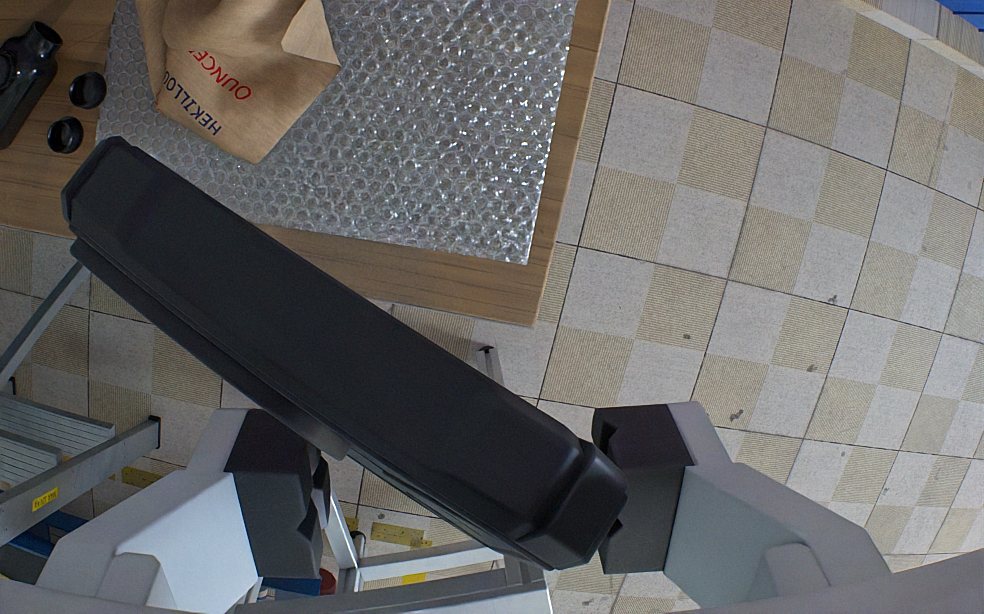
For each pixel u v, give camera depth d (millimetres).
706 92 1281
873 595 52
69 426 1162
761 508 76
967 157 1337
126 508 74
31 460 929
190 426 1420
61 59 464
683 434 91
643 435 92
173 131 488
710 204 1344
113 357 1368
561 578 1575
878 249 1389
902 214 1369
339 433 72
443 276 531
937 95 1294
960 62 1242
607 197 1331
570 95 498
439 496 70
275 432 92
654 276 1380
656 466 85
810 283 1402
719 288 1394
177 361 1378
